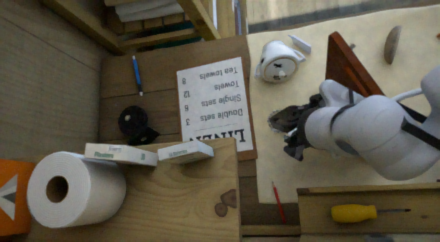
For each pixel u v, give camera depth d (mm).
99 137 1094
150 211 563
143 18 1147
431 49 859
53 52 944
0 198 573
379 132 363
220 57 1026
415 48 870
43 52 907
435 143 352
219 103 992
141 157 524
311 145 566
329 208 708
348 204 686
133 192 579
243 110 966
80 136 1017
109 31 1142
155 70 1084
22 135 815
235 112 972
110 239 574
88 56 1094
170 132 1025
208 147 529
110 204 545
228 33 1460
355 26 925
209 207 535
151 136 1012
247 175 930
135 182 582
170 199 557
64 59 984
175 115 1031
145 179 577
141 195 573
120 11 1119
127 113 1042
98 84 1131
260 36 1000
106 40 1132
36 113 863
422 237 591
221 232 522
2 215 573
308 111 587
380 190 673
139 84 1078
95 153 493
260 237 795
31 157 656
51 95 920
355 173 852
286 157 908
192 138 995
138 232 562
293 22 1929
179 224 544
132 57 1120
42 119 880
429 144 355
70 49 1014
